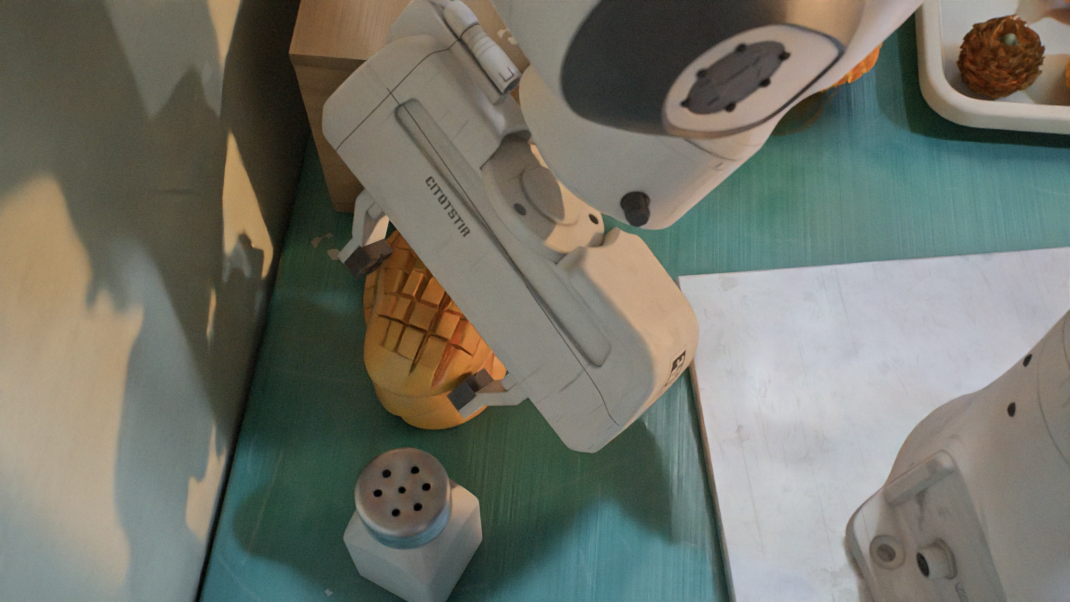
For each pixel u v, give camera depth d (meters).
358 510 0.468
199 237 0.514
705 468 0.581
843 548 0.552
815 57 0.345
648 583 0.552
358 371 0.602
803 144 0.682
